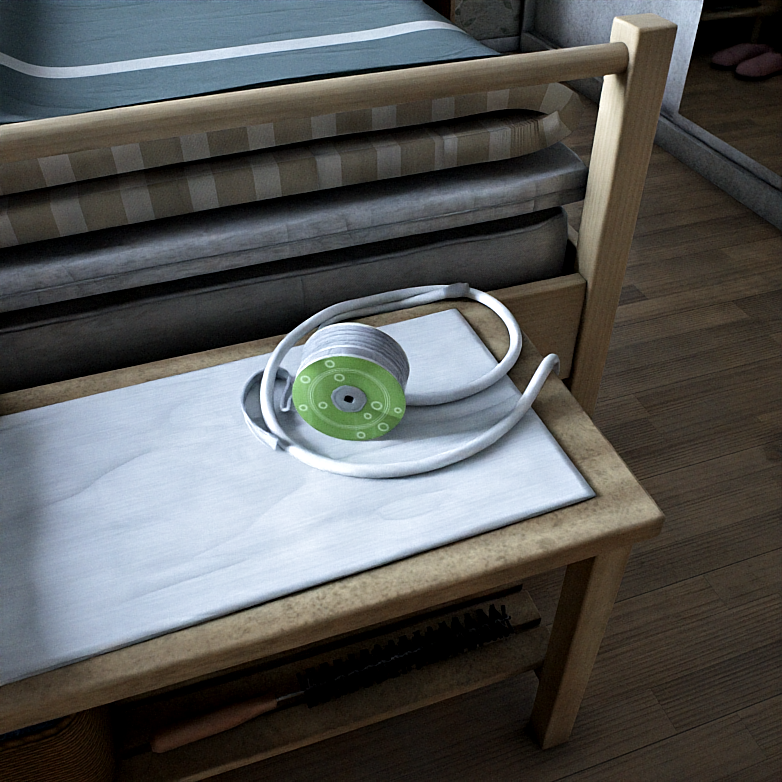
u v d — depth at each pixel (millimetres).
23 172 724
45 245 794
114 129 659
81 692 520
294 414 722
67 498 648
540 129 878
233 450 688
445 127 872
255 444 693
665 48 774
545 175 906
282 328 912
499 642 877
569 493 640
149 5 1205
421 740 930
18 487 657
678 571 1108
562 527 617
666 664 998
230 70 959
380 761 911
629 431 1330
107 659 536
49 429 712
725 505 1200
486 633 862
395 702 825
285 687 840
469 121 885
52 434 707
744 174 1923
